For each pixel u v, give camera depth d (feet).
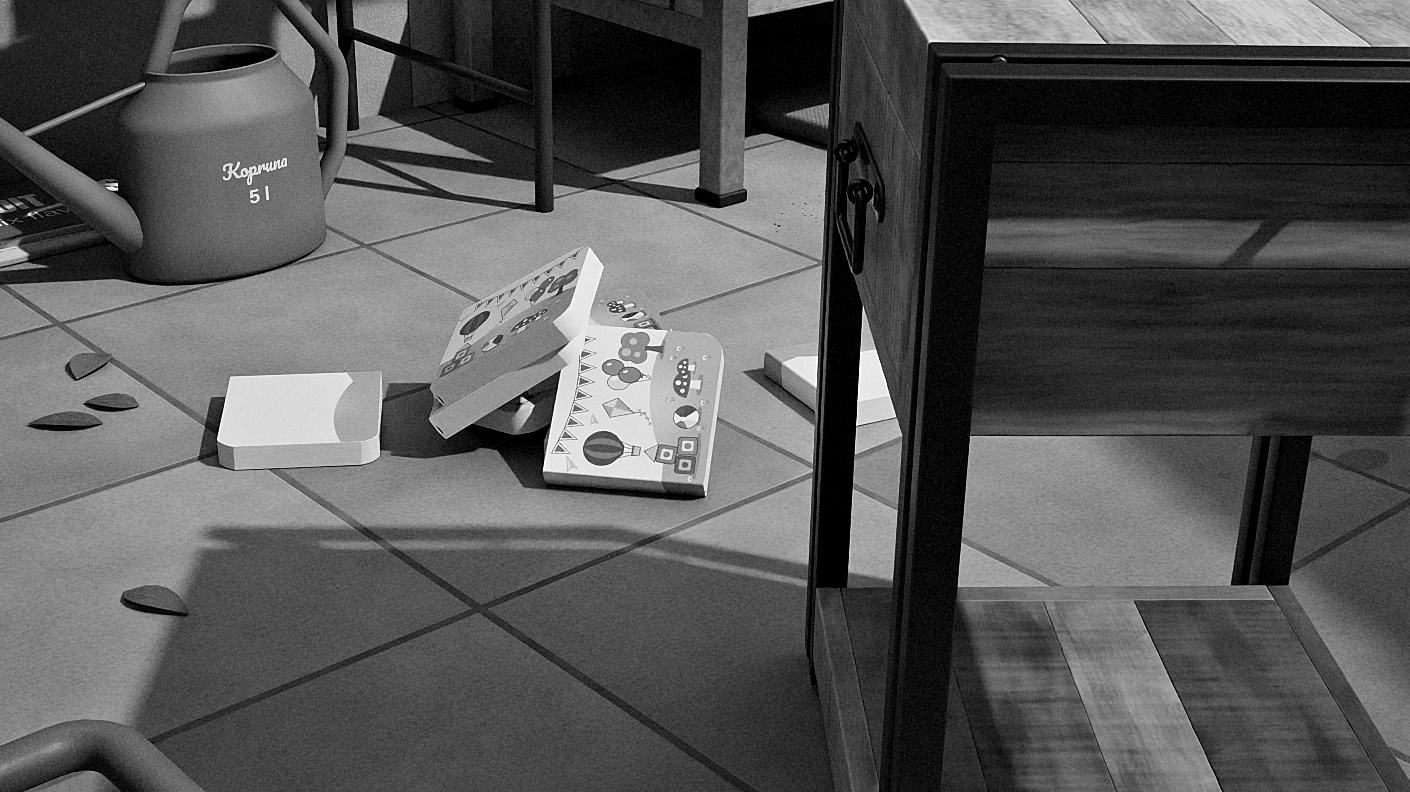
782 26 9.283
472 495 4.874
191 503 4.807
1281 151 2.600
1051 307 2.680
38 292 6.067
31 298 6.020
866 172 3.091
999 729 3.517
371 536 4.671
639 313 5.326
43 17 6.828
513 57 8.269
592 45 8.538
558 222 6.748
